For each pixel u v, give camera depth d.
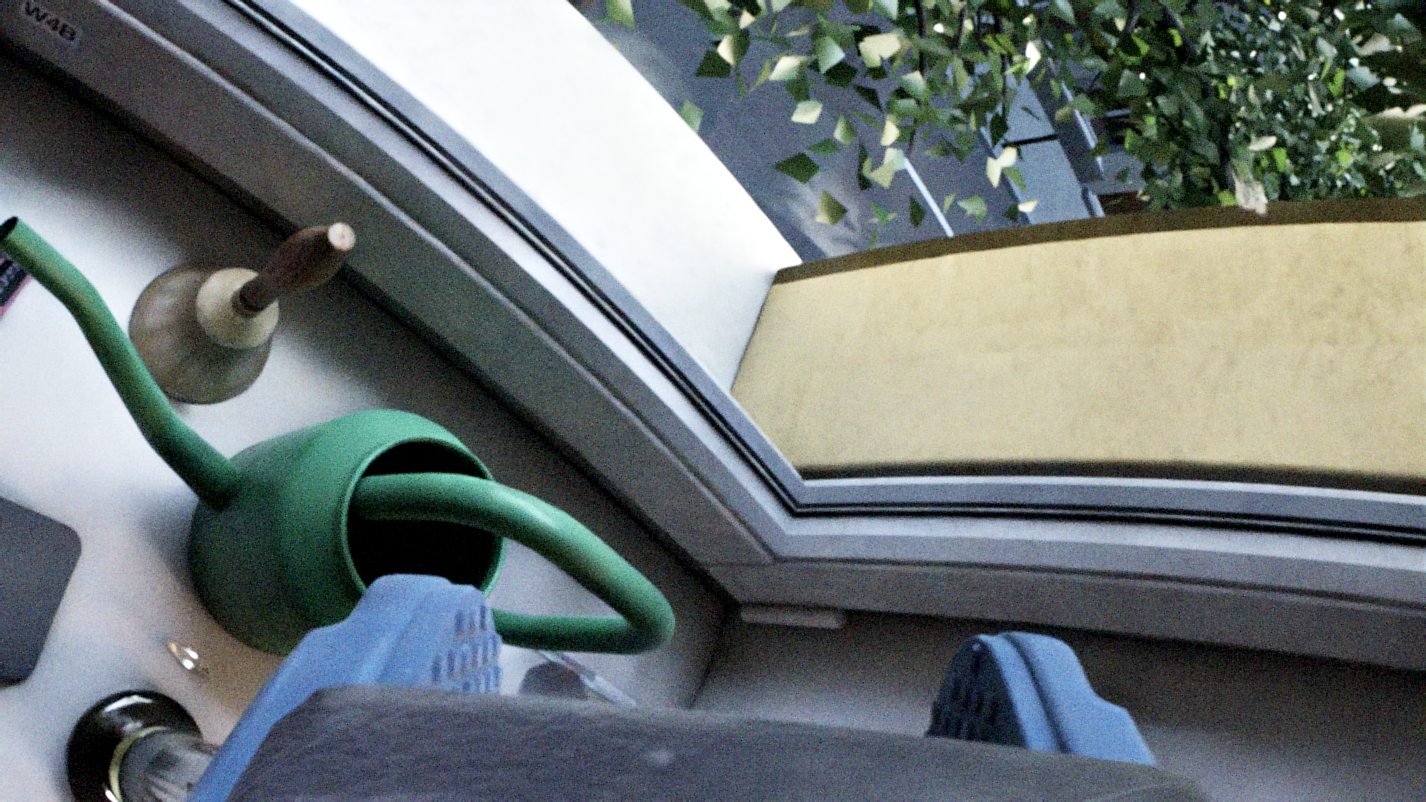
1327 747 0.362
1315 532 0.310
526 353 0.479
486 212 0.411
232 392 0.473
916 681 0.592
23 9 0.299
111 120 0.403
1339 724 0.359
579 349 0.466
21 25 0.311
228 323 0.414
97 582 0.457
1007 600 0.483
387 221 0.405
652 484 0.563
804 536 0.569
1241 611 0.358
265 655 0.520
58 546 0.422
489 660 0.105
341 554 0.389
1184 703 0.440
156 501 0.468
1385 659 0.308
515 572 0.609
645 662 0.691
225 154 0.386
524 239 0.426
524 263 0.430
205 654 0.499
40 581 0.420
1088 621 0.453
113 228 0.420
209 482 0.423
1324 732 0.365
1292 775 0.375
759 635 0.712
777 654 0.692
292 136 0.360
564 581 0.634
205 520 0.461
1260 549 0.335
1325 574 0.307
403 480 0.367
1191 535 0.367
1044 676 0.075
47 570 0.421
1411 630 0.280
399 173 0.383
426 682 0.085
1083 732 0.068
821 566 0.565
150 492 0.465
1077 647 0.507
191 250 0.448
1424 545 0.263
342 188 0.389
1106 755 0.066
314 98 0.349
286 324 0.489
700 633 0.722
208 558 0.460
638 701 0.693
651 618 0.396
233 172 0.400
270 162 0.384
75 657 0.457
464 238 0.413
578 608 0.645
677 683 0.715
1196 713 0.432
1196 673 0.439
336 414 0.518
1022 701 0.073
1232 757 0.407
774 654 0.694
